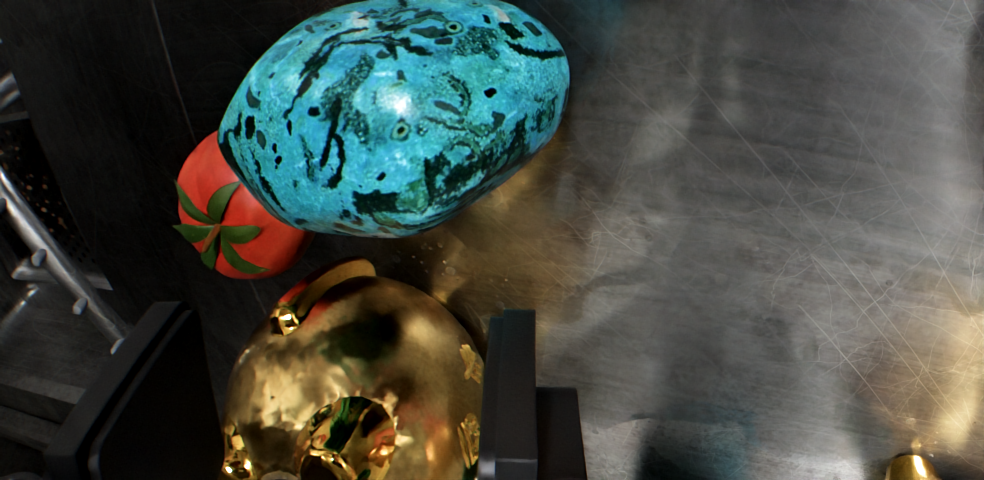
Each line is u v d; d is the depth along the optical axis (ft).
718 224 0.699
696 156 0.634
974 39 0.524
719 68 0.558
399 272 0.752
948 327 0.795
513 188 0.661
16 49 0.368
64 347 1.229
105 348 1.274
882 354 0.836
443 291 0.779
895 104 0.582
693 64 0.555
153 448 0.205
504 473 0.240
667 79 0.567
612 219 0.696
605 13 0.511
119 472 0.176
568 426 0.305
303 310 0.567
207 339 0.847
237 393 0.545
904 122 0.596
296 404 0.547
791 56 0.548
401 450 0.620
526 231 0.708
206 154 0.476
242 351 0.567
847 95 0.577
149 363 0.199
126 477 0.182
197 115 0.533
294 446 0.548
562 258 0.739
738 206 0.681
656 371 0.882
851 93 0.575
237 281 0.751
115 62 0.444
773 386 0.893
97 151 0.535
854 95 0.577
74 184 0.567
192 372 0.241
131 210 0.625
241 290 0.765
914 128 0.600
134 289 0.747
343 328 0.582
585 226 0.703
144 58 0.454
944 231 0.691
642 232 0.709
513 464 0.240
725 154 0.632
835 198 0.668
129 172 0.574
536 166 0.640
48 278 1.131
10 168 0.842
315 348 0.561
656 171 0.648
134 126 0.522
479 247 0.724
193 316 0.236
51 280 1.131
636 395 0.922
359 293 0.616
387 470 0.610
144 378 0.193
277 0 0.447
